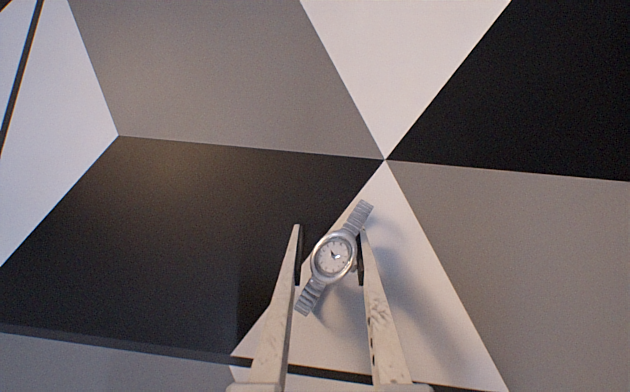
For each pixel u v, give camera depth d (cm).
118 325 18.8
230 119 20.5
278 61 21.0
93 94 21.3
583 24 20.2
